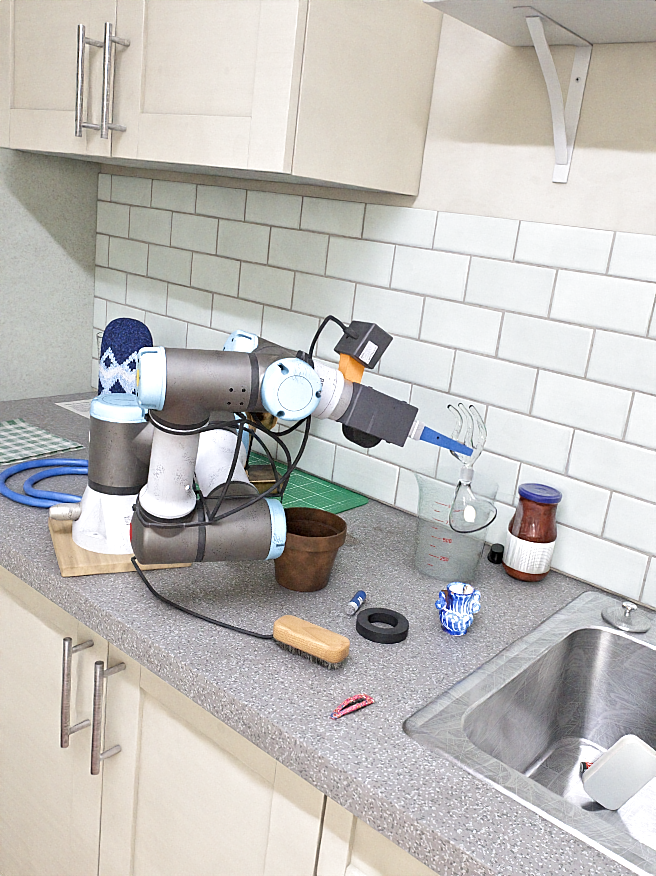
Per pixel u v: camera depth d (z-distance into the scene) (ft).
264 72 3.545
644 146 3.594
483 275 4.166
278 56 3.481
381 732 2.683
